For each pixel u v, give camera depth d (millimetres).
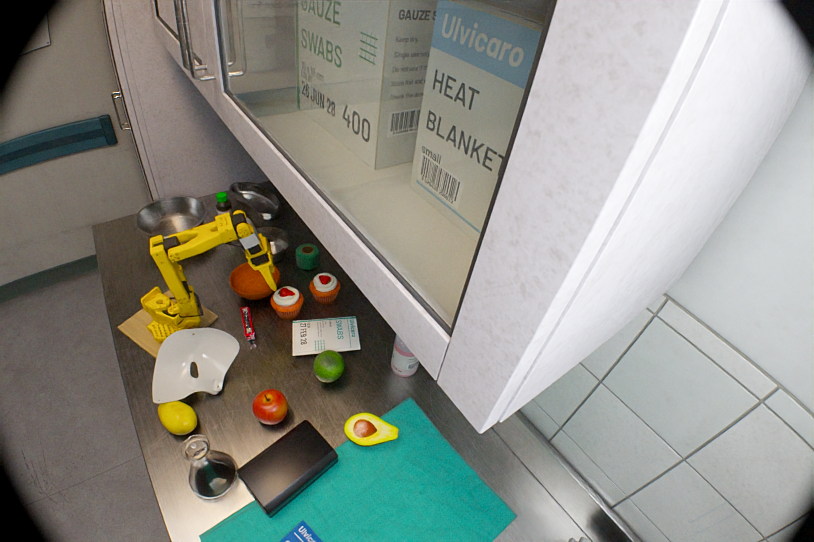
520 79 162
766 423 392
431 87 206
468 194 211
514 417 747
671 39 107
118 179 1939
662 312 462
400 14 205
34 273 1912
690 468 489
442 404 847
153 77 1008
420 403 841
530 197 171
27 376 1595
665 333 466
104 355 1761
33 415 1476
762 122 231
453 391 281
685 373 459
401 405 829
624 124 128
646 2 108
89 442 1462
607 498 635
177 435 711
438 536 655
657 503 551
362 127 274
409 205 260
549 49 139
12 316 1801
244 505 645
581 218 154
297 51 316
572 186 152
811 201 308
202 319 904
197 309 855
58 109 1565
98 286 2050
